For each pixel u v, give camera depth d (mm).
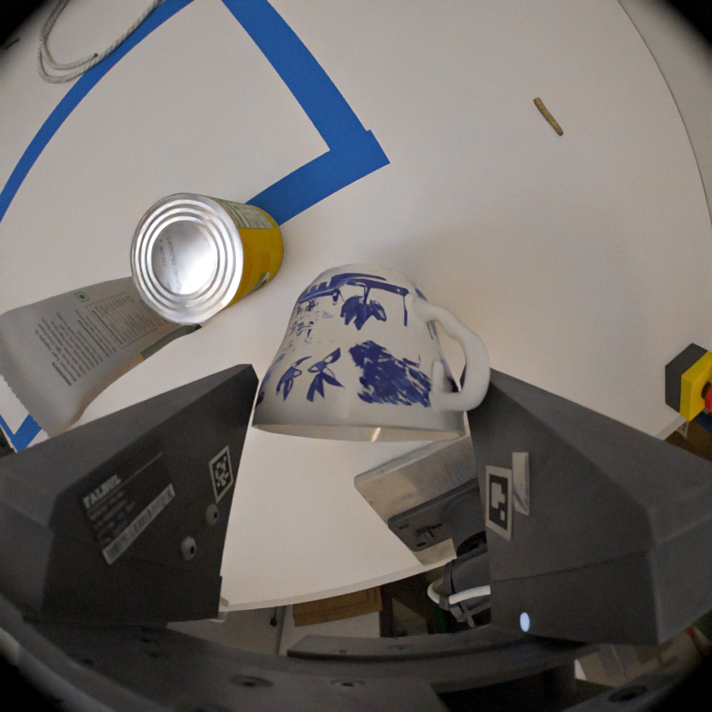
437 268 261
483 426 93
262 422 100
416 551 356
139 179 228
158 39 174
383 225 249
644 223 236
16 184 210
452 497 320
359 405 89
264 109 212
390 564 404
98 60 168
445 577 244
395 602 1355
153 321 201
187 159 224
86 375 129
